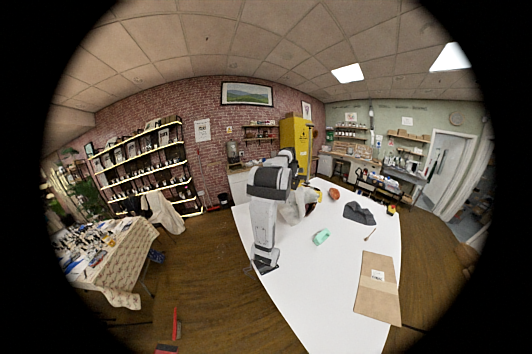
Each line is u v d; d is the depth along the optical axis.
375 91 0.780
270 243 0.193
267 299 0.335
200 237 1.012
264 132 1.806
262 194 0.187
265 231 0.181
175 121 0.944
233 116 1.545
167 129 0.872
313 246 0.341
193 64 0.538
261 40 0.432
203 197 1.630
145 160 0.792
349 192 0.716
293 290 0.154
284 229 0.478
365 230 0.305
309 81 1.455
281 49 0.602
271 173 0.200
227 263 0.718
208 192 1.708
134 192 0.632
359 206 0.484
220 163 1.681
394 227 0.189
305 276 0.204
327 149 2.876
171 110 0.881
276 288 0.170
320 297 0.099
